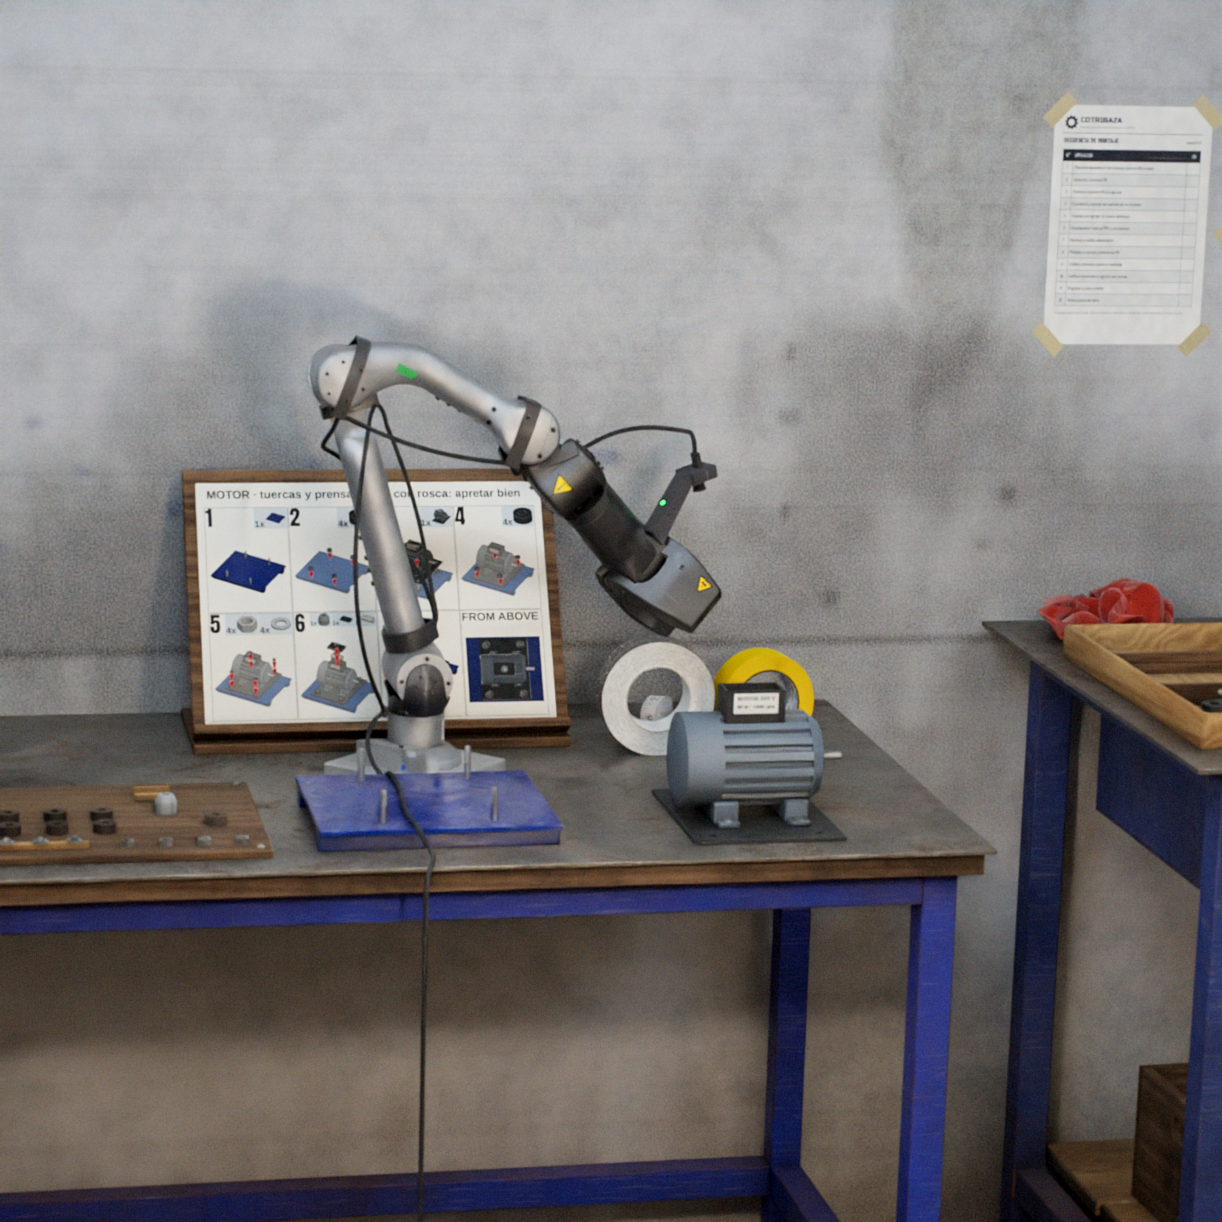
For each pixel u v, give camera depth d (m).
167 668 4.168
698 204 4.189
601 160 4.152
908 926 4.443
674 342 4.218
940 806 3.856
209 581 4.050
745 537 4.288
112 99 4.016
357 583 3.731
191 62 4.026
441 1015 4.334
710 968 4.397
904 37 4.200
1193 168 4.312
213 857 3.556
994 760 4.421
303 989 4.288
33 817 3.663
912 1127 3.776
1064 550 4.382
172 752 3.988
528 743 4.060
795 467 4.283
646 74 4.142
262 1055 4.295
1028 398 4.329
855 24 4.184
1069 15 4.238
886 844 3.695
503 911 3.624
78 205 4.032
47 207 4.025
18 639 4.123
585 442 4.220
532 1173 4.334
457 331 4.158
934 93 4.222
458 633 4.091
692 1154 4.445
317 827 3.608
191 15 4.015
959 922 4.457
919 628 4.362
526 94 4.117
